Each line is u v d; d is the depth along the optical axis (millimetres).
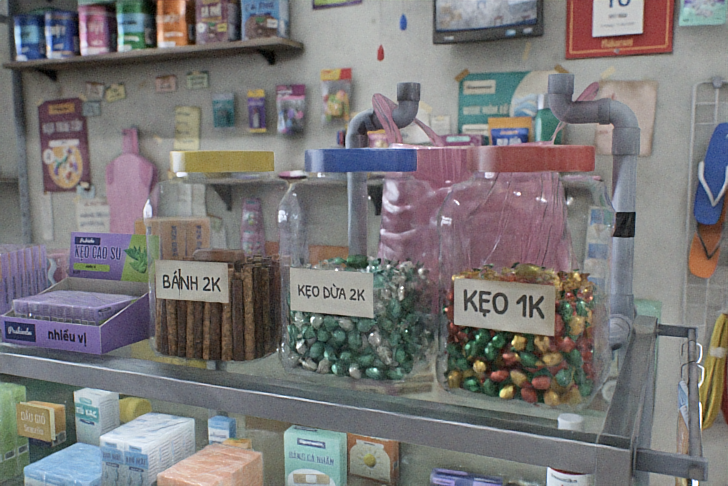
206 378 700
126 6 2272
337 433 926
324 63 2138
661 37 1736
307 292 656
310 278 653
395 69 2044
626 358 762
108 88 2503
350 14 2085
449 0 1878
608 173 1828
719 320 1686
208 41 2181
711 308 1760
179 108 2383
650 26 1743
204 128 2350
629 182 793
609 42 1787
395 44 2035
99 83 2518
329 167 647
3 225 2813
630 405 615
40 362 776
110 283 879
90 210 2604
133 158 2434
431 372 2096
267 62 2221
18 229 2779
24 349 814
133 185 2445
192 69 2345
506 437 559
